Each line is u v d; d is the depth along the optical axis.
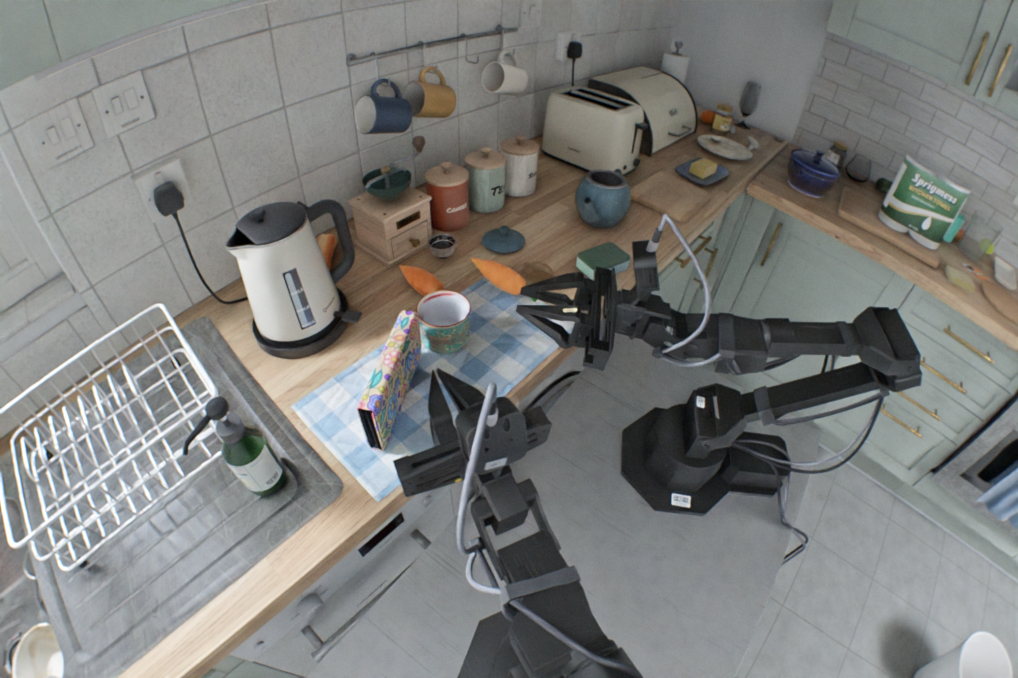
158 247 0.720
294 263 0.665
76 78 0.463
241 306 0.841
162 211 0.645
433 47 0.949
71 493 0.523
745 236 1.462
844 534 1.459
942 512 1.414
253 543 0.537
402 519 0.711
